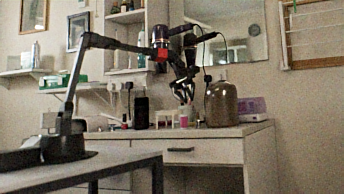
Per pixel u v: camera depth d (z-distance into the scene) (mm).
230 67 1697
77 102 2076
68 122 1022
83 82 1795
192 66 1398
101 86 1804
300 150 1504
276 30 1627
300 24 1584
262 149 1347
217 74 1652
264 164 1348
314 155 1477
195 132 1234
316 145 1480
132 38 1962
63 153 982
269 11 1655
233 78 1682
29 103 2245
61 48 2197
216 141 1207
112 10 1826
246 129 1204
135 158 995
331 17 1531
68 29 2172
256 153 1274
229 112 1275
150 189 1437
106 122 1548
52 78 1870
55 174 807
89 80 2062
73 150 1007
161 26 1658
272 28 1637
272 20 1643
